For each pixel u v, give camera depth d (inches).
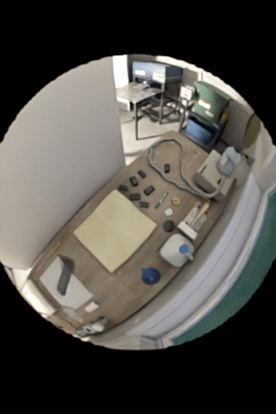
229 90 42.27
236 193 37.13
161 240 37.03
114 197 38.92
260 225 19.15
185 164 44.28
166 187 41.76
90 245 34.92
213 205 39.74
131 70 80.55
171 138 46.90
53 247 35.57
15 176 17.18
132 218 37.13
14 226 22.57
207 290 18.69
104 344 14.57
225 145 89.74
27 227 27.19
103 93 19.94
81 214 39.60
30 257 34.19
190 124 78.42
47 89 9.94
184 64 44.35
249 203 23.45
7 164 13.79
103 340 18.81
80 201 40.37
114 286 33.17
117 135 32.80
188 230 35.32
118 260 33.78
